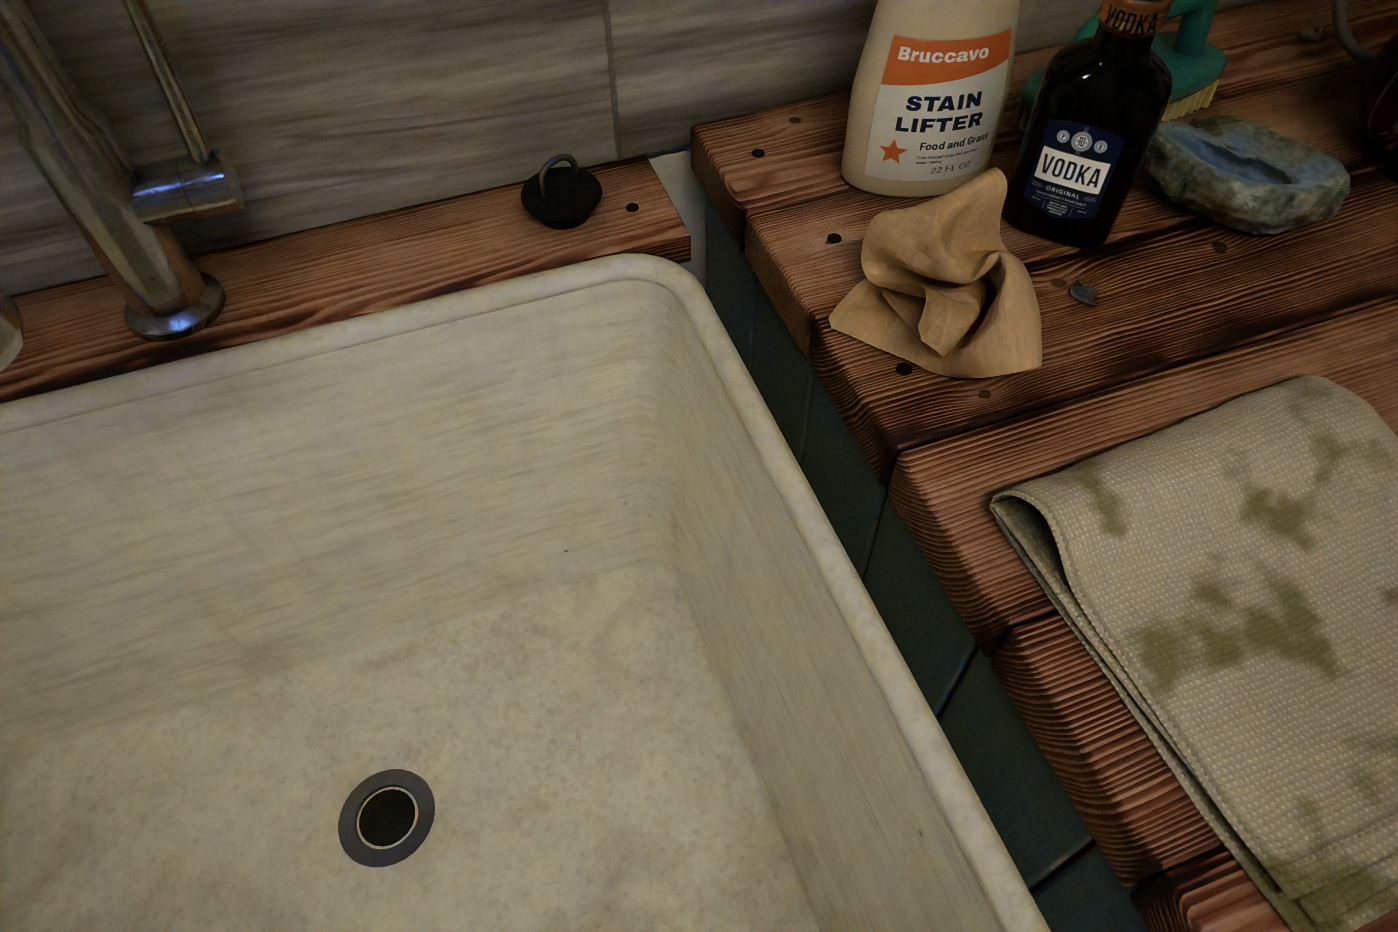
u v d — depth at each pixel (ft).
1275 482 1.336
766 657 1.879
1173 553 1.286
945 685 1.606
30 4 1.427
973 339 1.483
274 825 2.220
